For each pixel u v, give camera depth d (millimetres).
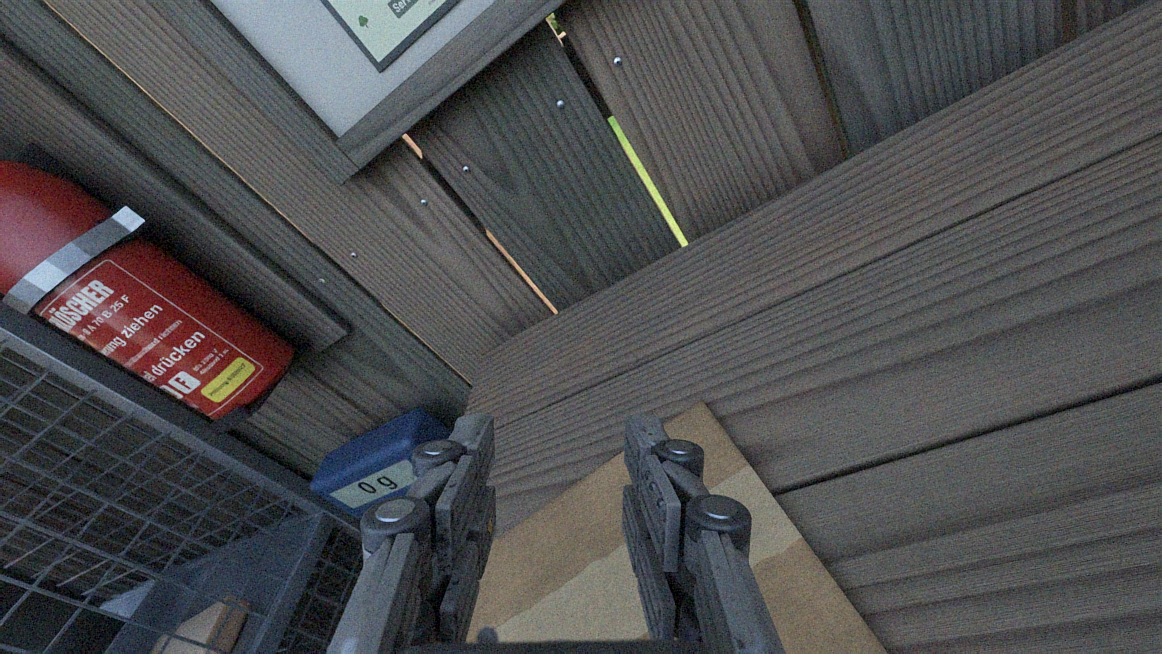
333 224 507
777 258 377
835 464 242
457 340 603
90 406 710
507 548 324
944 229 306
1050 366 217
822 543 221
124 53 411
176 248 515
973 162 327
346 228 509
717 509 110
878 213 346
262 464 736
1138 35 320
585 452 351
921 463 220
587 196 479
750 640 75
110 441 761
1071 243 250
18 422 737
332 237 516
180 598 876
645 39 393
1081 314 224
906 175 357
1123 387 198
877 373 262
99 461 796
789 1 374
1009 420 213
